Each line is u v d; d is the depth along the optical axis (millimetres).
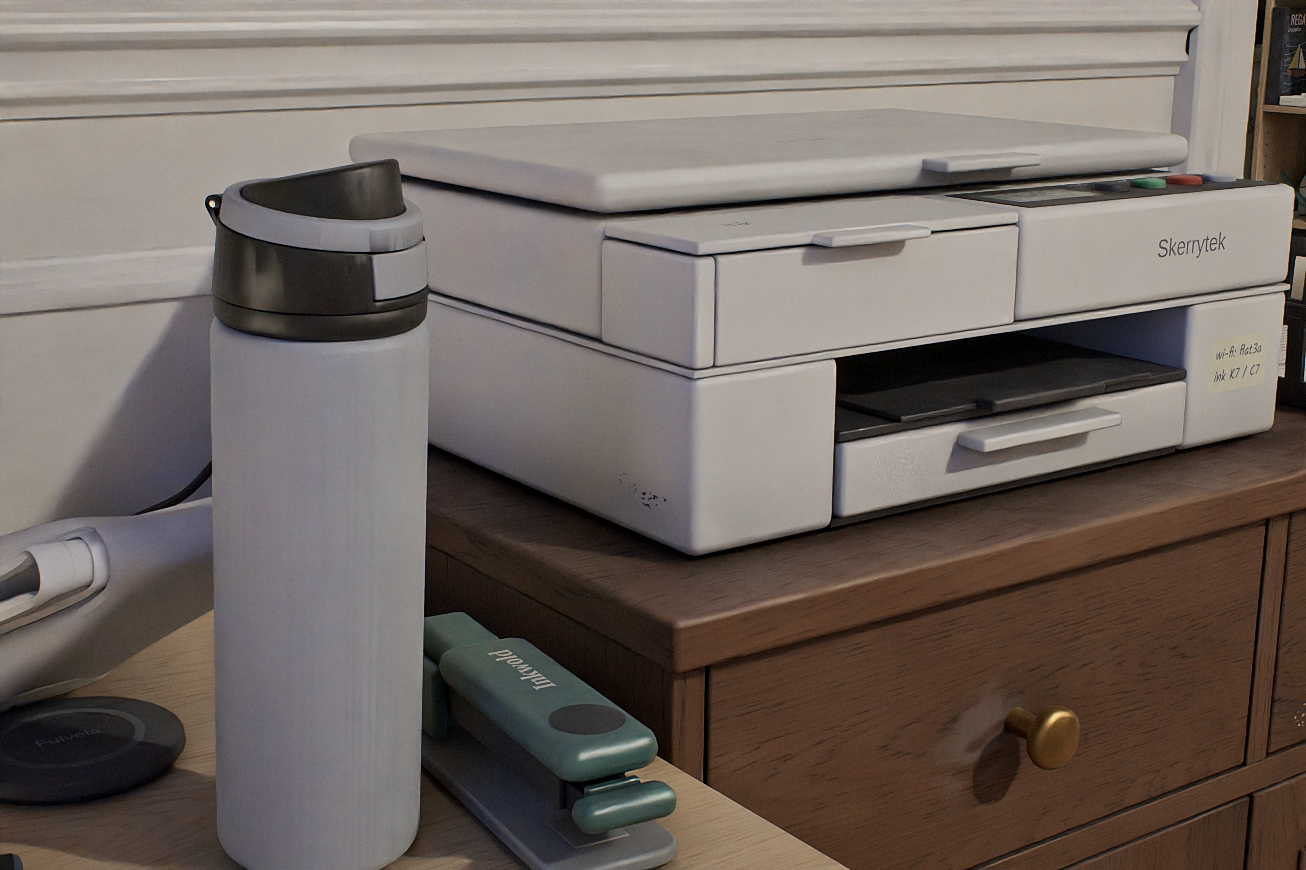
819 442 832
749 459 809
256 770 622
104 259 1032
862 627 819
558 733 638
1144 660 947
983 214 867
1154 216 938
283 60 1067
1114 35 1479
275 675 609
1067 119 1481
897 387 915
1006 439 876
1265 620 1004
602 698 669
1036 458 919
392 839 642
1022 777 907
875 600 803
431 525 900
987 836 900
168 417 1074
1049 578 888
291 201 574
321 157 1104
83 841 666
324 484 590
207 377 1083
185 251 1059
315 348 577
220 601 618
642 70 1213
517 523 869
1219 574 970
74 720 750
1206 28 1523
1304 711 1045
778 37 1276
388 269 582
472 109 1158
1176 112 1551
